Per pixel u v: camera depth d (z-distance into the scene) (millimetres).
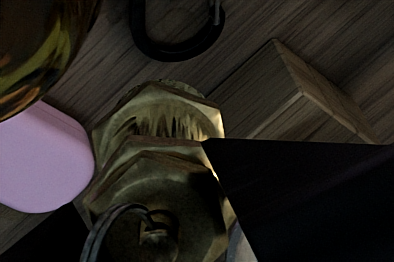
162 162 133
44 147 315
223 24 320
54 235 129
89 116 338
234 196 103
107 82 330
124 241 134
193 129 159
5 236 365
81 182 329
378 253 64
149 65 330
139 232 131
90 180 332
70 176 326
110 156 150
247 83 334
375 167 68
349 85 360
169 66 333
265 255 66
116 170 141
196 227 133
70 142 319
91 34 316
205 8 321
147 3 314
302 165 102
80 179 328
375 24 344
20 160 316
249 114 326
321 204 67
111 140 166
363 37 347
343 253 65
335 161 98
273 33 335
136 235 133
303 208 68
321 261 65
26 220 362
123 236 133
